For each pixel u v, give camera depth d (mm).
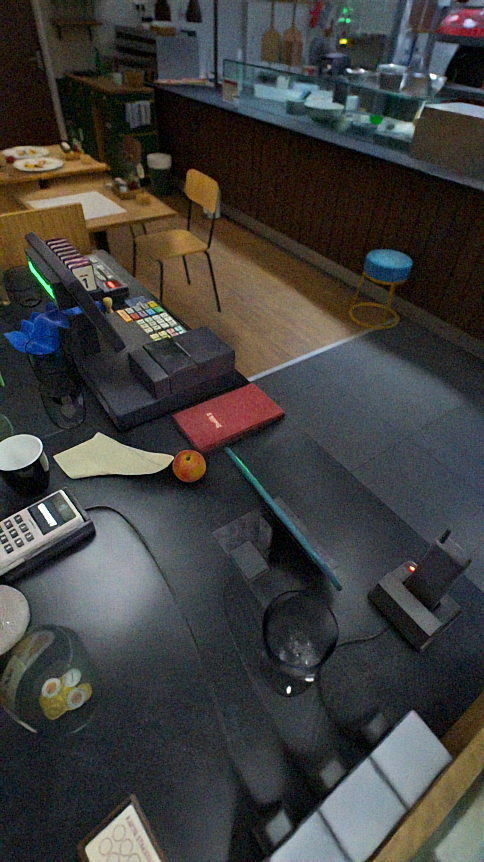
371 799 397
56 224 1441
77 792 512
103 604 671
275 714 578
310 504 824
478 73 4313
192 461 813
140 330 1130
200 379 977
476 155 2519
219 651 630
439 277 2854
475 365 2789
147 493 824
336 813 389
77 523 730
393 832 379
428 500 1996
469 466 2159
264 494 629
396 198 2888
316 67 6573
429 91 2757
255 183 3963
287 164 3557
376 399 2497
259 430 960
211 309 3135
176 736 555
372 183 2988
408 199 2820
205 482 850
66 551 731
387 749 424
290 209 3729
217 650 631
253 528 774
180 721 567
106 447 876
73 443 906
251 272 3596
